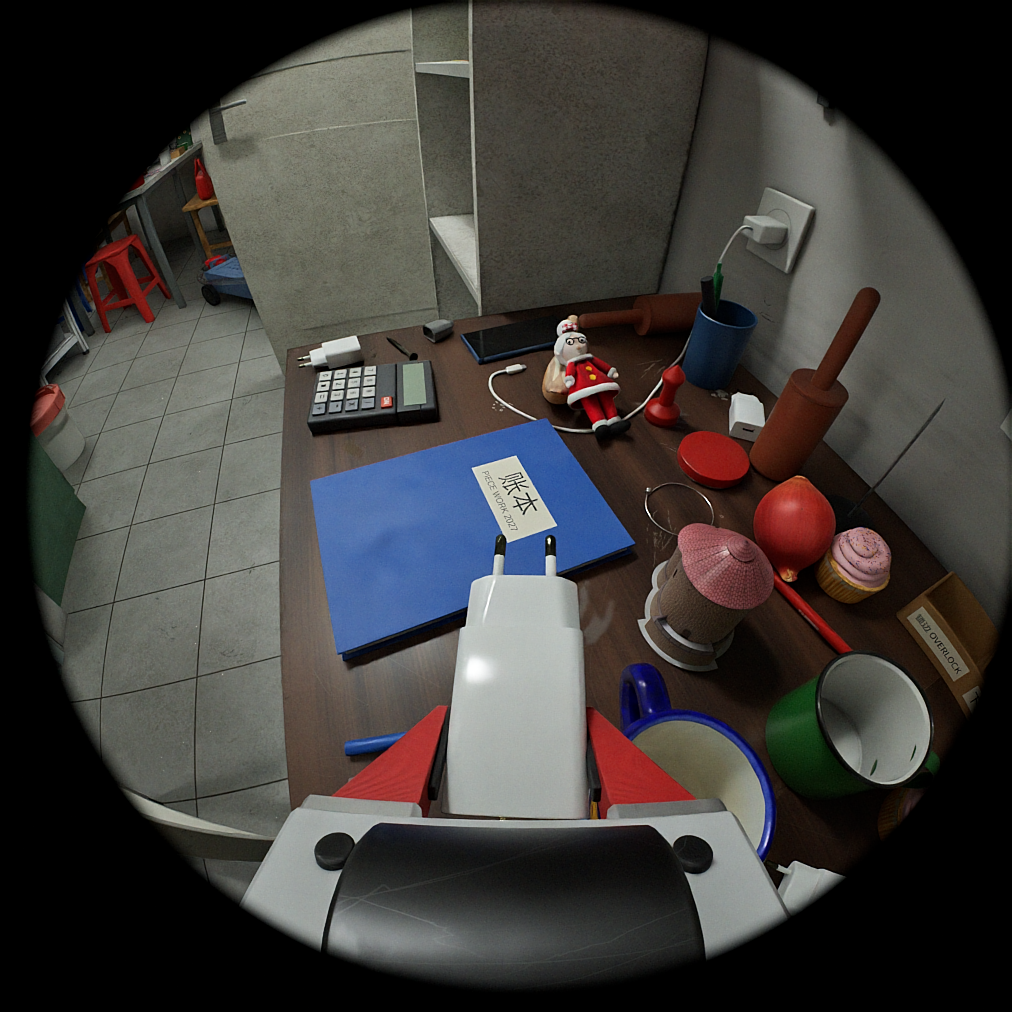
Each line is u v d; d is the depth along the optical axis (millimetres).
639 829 50
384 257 1618
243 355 1944
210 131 1098
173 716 936
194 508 1351
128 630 1066
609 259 705
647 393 562
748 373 602
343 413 493
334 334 1776
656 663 335
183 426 1614
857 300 326
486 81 466
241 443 1554
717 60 487
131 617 1092
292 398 538
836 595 367
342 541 382
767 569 284
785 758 268
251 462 1492
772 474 454
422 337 638
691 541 304
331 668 325
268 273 1508
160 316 2236
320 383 525
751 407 511
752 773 209
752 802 208
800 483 373
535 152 547
